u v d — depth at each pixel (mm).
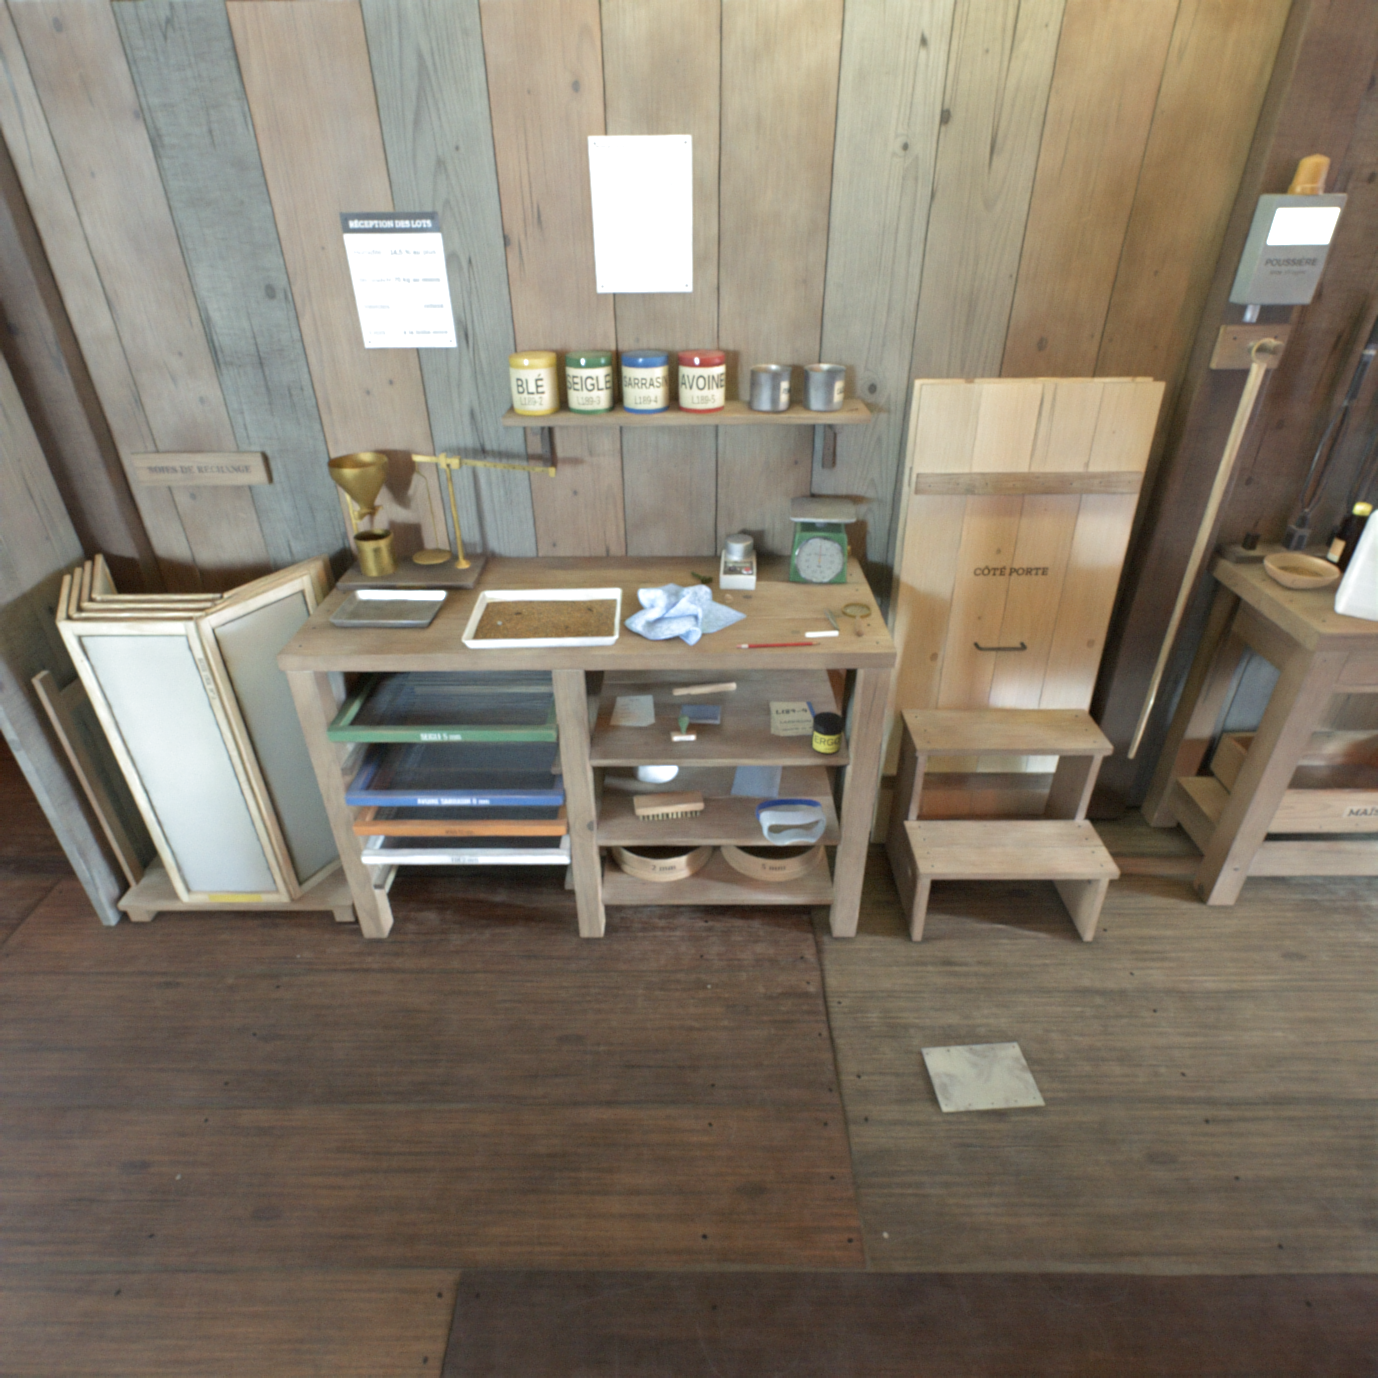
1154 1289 1484
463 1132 1741
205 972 2103
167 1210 1616
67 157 1736
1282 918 2215
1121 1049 1889
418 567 2077
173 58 1648
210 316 1891
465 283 1854
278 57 1646
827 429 1987
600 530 2149
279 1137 1737
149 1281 1511
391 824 1967
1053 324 1888
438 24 1618
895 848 2337
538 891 2327
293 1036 1939
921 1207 1605
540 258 1826
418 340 1912
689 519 2131
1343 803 2143
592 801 1966
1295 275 1724
